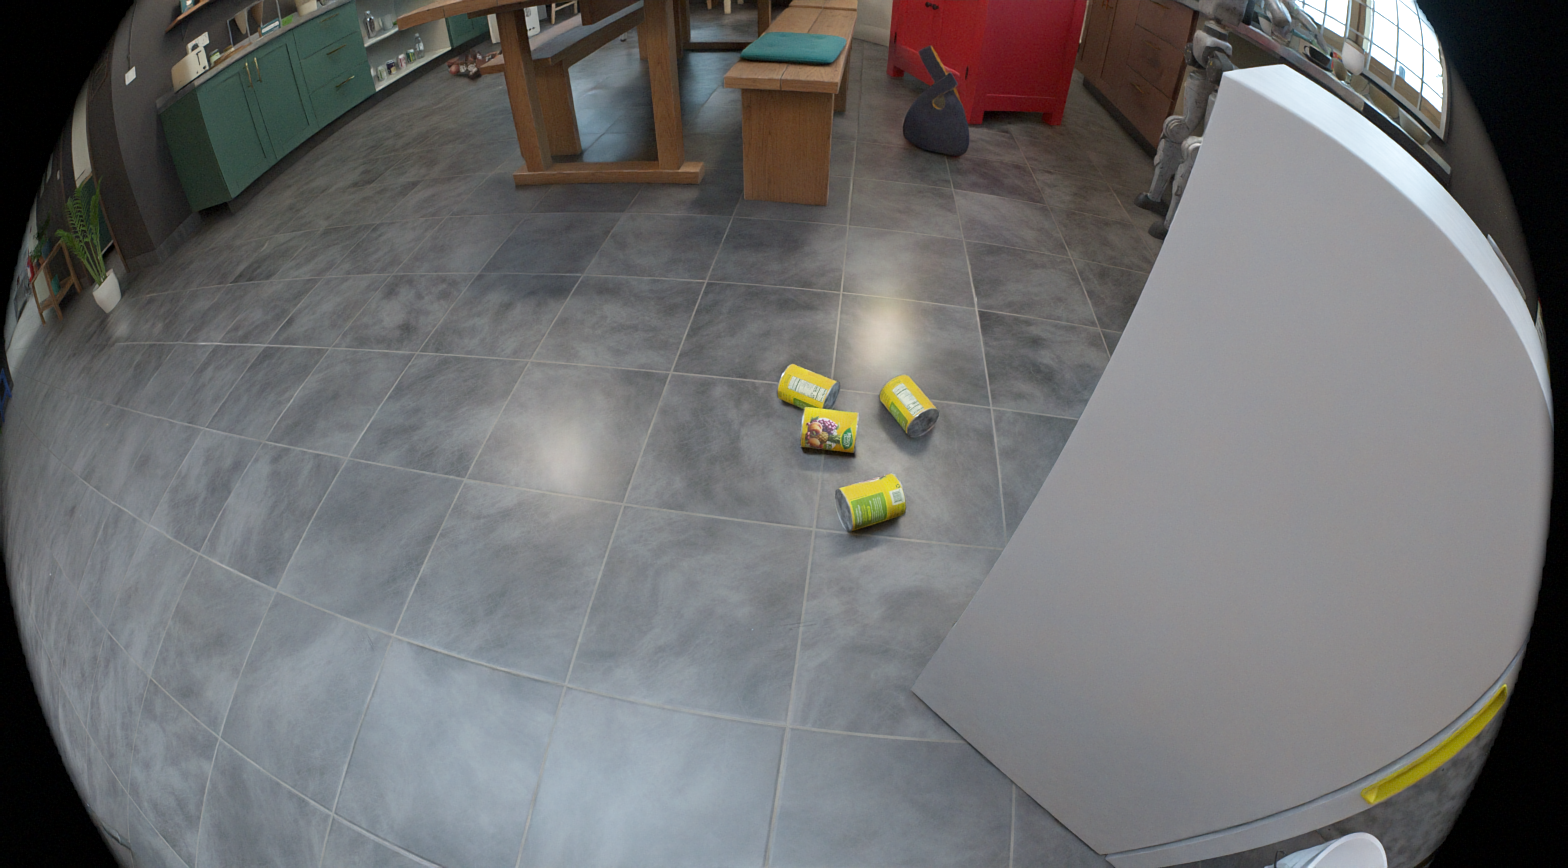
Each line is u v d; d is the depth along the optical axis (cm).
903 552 99.9
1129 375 32.0
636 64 294.7
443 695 81.5
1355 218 16.5
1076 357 132.7
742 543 101.1
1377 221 15.5
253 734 71.0
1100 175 206.6
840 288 147.4
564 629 90.2
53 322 199.0
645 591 95.0
